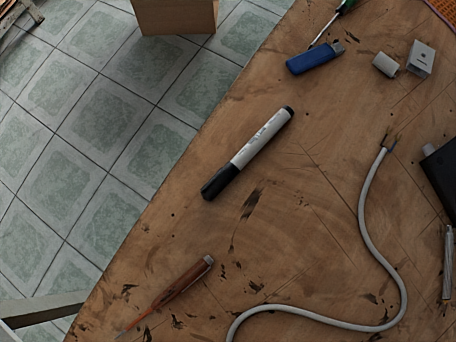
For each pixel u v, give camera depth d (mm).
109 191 1226
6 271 1164
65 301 687
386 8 430
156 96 1307
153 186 1225
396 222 362
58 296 685
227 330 342
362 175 376
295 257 358
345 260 355
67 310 687
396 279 342
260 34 1357
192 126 1272
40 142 1285
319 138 388
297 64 398
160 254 364
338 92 400
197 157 387
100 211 1210
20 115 1320
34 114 1317
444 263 341
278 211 370
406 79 402
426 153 363
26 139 1291
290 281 352
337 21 425
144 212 375
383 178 374
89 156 1261
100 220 1203
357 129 389
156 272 359
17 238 1195
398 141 379
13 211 1221
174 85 1315
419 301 339
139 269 361
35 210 1219
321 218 367
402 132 386
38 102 1329
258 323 343
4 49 1417
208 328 344
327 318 336
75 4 1451
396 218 363
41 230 1200
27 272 1162
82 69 1355
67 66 1363
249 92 404
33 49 1401
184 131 1269
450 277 331
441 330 328
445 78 402
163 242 367
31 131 1299
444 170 346
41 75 1361
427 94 397
